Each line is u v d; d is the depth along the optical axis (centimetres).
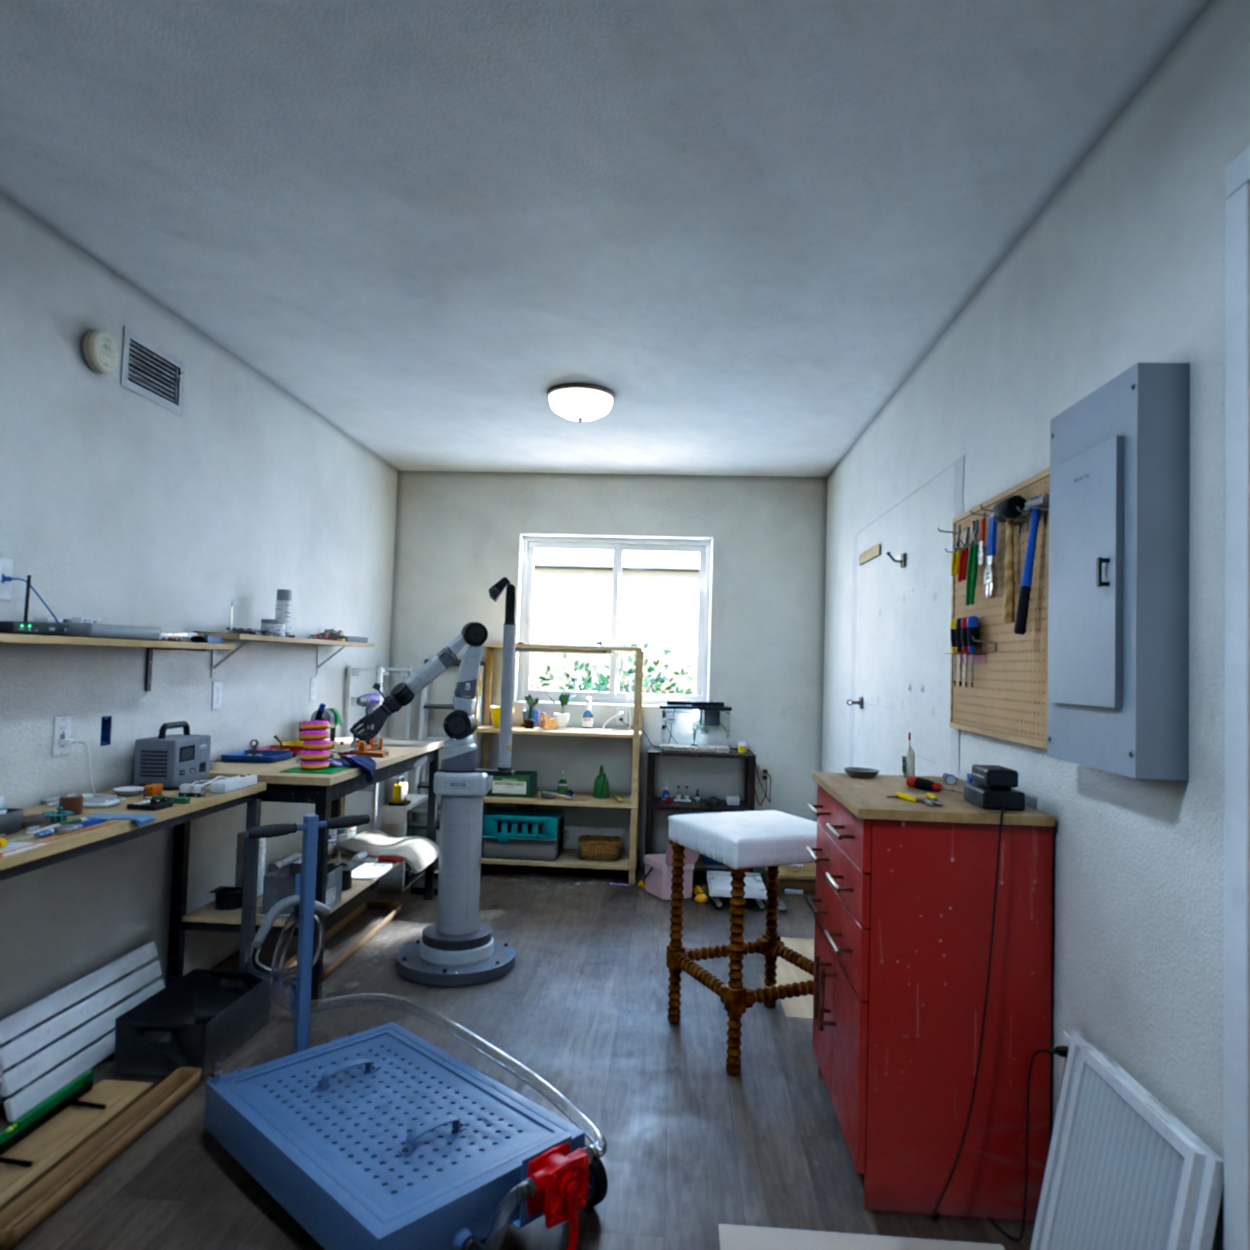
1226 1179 135.2
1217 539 143.8
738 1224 193.3
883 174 205.0
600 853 499.3
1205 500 147.4
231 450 344.7
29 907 242.7
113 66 175.2
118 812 237.5
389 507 533.6
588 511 539.2
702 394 375.3
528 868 518.4
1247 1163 130.7
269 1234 185.2
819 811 265.2
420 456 507.1
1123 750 154.8
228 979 328.6
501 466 526.9
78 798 232.2
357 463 479.0
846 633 456.7
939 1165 199.1
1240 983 133.1
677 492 536.0
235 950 358.9
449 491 545.7
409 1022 294.8
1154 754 150.5
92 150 205.0
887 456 376.4
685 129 190.1
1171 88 161.3
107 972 270.5
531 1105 206.8
